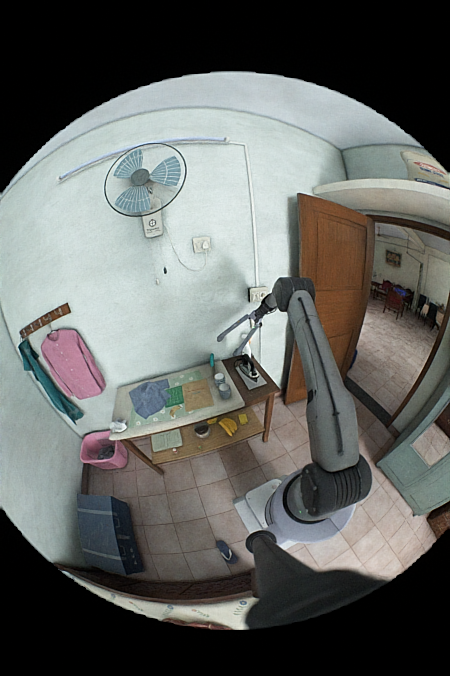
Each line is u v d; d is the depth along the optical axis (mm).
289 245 1149
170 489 1163
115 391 1247
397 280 4759
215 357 1443
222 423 1414
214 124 417
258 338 1503
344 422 275
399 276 4582
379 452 1141
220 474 1307
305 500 268
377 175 542
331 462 254
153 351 1214
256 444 1549
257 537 266
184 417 977
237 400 1068
